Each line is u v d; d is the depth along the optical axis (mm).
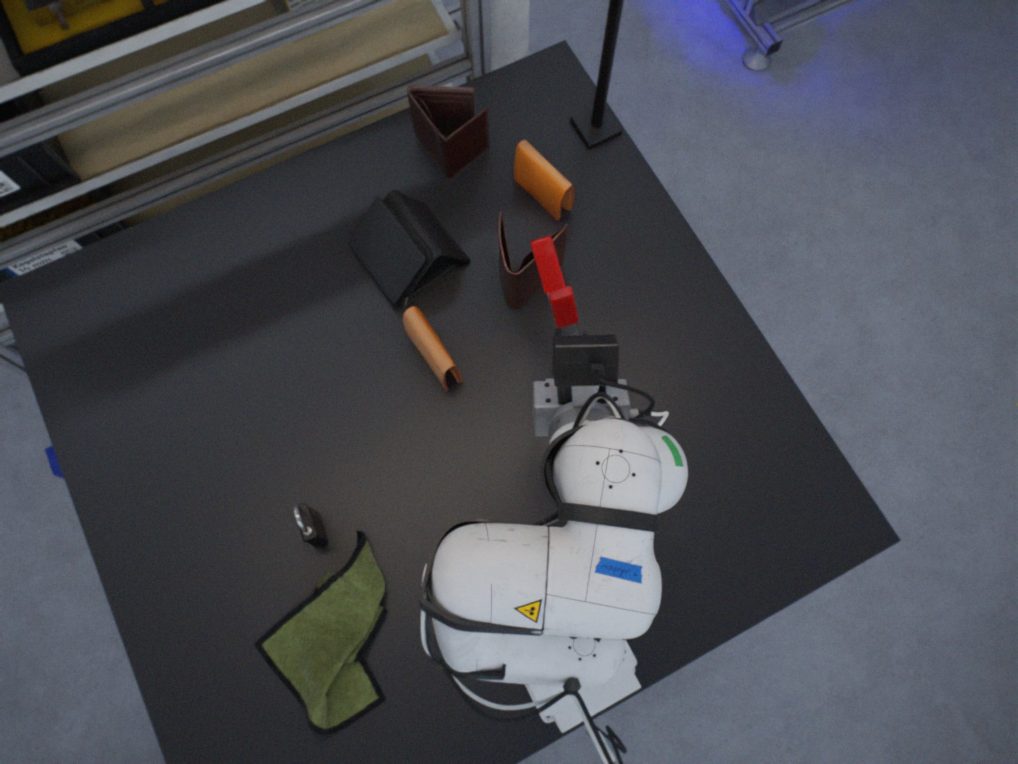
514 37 1599
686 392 1138
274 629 1033
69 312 1174
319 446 1111
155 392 1135
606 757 771
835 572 1060
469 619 601
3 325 1577
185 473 1099
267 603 1045
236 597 1047
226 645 1028
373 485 1094
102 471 1099
